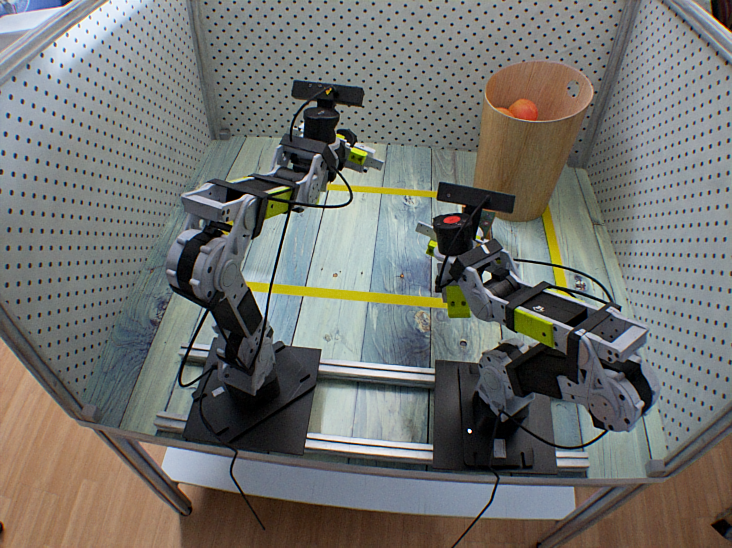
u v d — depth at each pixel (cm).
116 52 94.3
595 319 59.3
